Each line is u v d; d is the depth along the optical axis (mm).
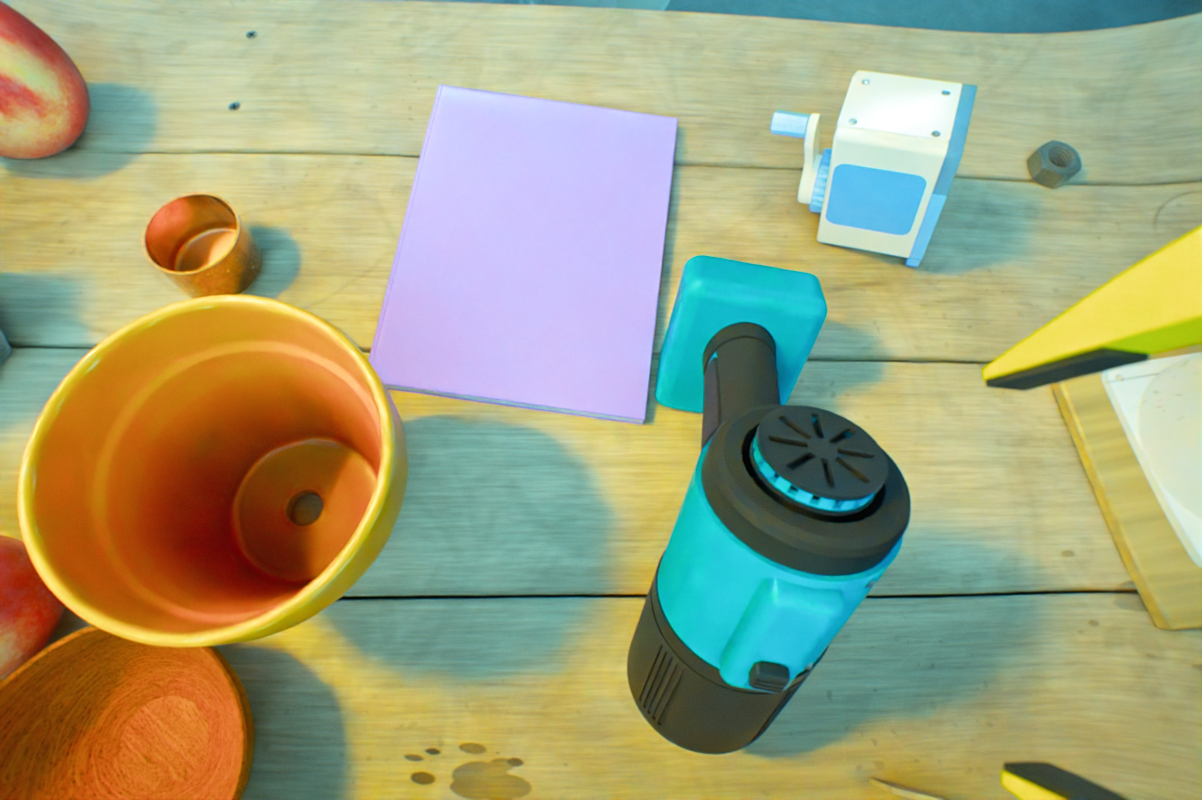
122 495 287
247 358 307
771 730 351
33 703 305
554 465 391
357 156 453
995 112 498
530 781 337
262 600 302
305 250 428
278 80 471
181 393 305
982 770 349
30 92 390
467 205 432
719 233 449
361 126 462
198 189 439
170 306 271
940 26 1708
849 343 427
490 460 390
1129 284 125
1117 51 523
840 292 439
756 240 449
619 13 509
